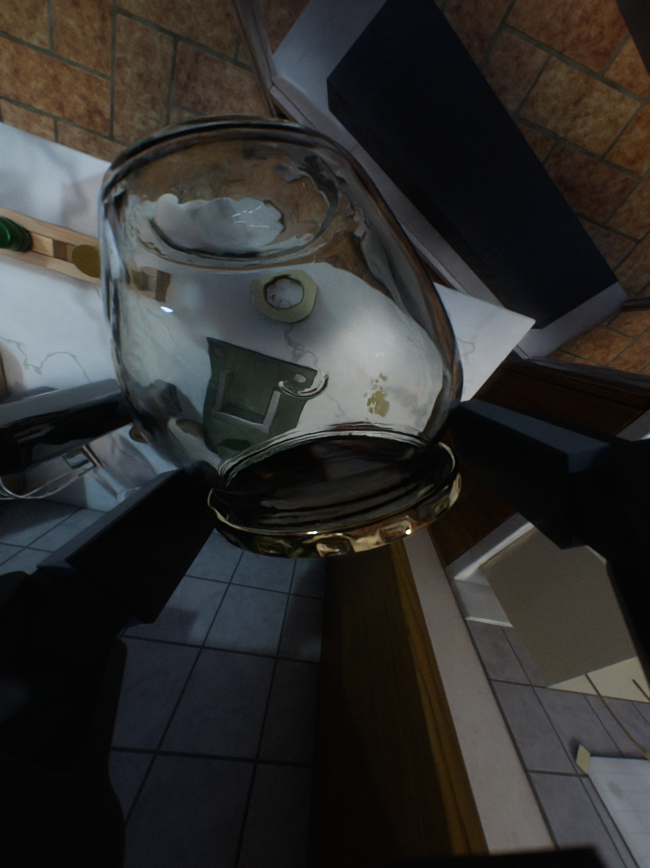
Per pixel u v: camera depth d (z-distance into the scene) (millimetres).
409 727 214
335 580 480
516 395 693
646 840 333
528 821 325
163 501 62
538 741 395
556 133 821
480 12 706
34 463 245
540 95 781
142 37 740
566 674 381
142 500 57
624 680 443
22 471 238
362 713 269
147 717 303
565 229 757
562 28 717
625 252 978
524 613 464
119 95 799
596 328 1119
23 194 267
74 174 258
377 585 347
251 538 52
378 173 773
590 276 817
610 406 470
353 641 341
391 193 796
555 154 845
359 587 388
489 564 568
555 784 357
